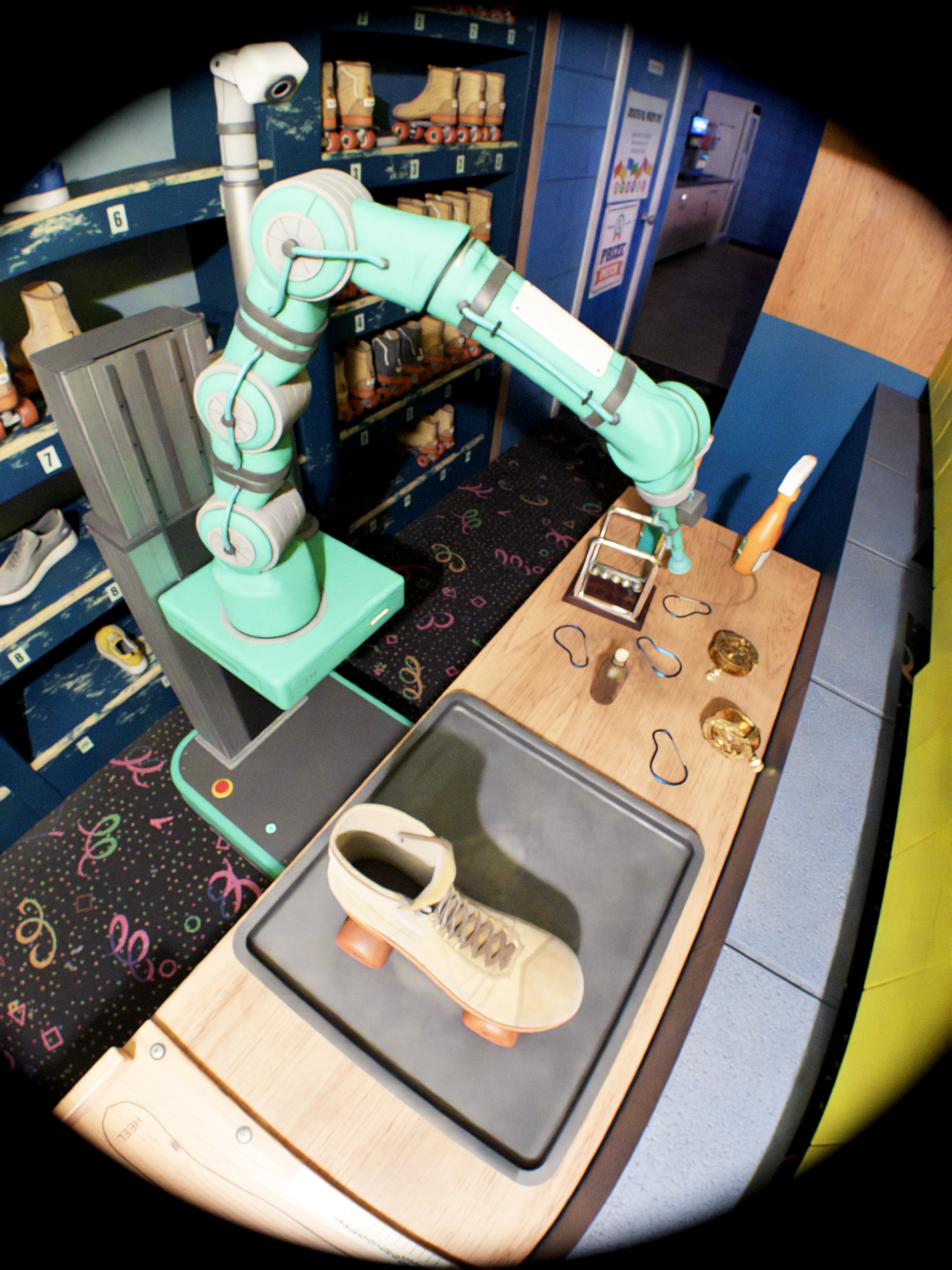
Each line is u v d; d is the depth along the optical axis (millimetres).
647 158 2526
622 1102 492
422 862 455
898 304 1424
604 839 664
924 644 817
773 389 1793
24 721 1432
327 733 1416
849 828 603
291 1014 517
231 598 798
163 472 803
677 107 2451
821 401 1725
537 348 491
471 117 1515
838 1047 449
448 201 1667
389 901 392
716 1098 424
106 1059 433
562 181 2038
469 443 2533
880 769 659
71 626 1260
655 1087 448
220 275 1394
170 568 896
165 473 806
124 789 1523
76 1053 1081
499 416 2626
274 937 560
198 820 1491
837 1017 468
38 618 1176
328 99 1114
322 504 1846
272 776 1326
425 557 2281
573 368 500
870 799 630
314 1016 501
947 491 931
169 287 1406
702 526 1110
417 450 2478
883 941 434
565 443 2984
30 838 1394
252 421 582
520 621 893
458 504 2538
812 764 657
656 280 5423
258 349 539
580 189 2177
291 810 1276
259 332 527
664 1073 450
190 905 1344
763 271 6458
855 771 655
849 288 1478
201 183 988
